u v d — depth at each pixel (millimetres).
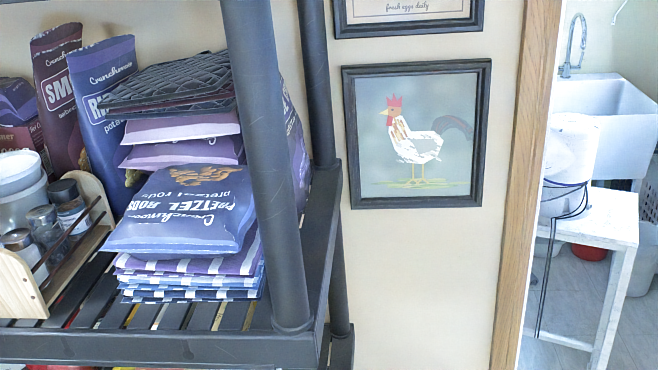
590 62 2818
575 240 1553
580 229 1548
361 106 929
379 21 856
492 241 1058
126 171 830
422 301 1150
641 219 2744
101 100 733
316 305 628
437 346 1212
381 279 1130
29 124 886
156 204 628
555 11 824
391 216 1050
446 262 1093
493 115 928
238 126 743
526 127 919
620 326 2372
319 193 862
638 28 2710
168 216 602
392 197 1013
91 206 753
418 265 1103
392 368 1260
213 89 676
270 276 560
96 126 773
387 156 973
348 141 952
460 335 1189
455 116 923
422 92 907
